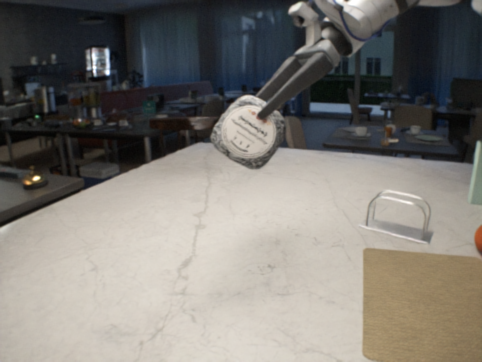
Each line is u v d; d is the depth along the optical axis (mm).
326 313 459
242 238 686
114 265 591
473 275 509
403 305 458
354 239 664
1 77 6370
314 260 597
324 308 470
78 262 598
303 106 8988
